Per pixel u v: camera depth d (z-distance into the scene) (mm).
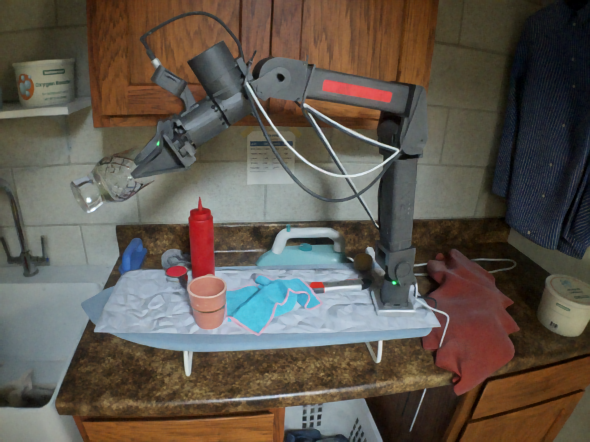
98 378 718
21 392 946
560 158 964
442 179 1305
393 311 787
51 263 1182
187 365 728
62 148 1039
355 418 1509
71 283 1097
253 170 1174
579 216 893
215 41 722
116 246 1200
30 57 912
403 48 781
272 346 710
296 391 735
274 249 1131
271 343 709
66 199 1105
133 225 1171
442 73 1143
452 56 1123
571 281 960
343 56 778
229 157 1146
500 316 882
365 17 749
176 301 803
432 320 787
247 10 699
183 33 704
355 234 1311
